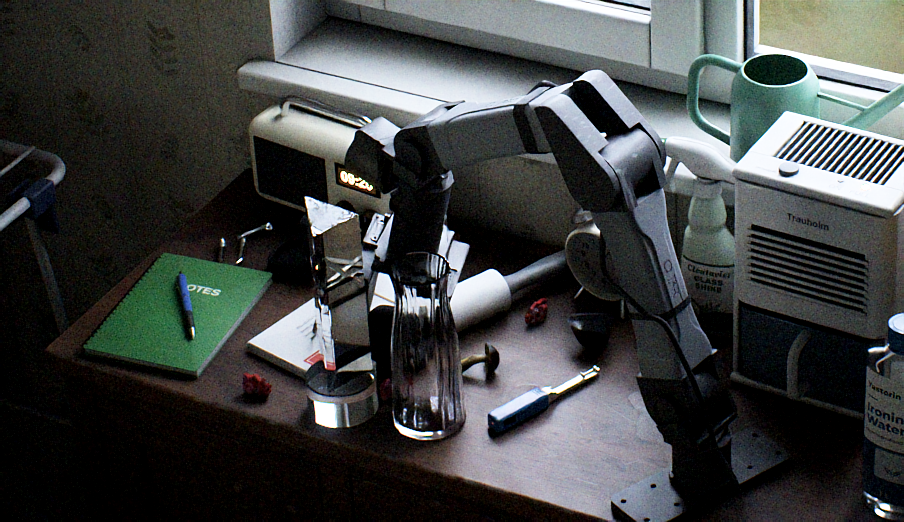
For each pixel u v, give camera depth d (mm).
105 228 3588
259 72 3272
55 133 3549
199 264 3163
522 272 3084
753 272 2837
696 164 2923
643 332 2701
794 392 2836
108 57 3433
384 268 2888
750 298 2856
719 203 2948
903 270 2781
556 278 3132
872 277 2756
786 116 2881
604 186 2618
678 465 2743
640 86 3208
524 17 3208
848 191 2742
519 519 2813
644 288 2674
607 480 2792
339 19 3386
